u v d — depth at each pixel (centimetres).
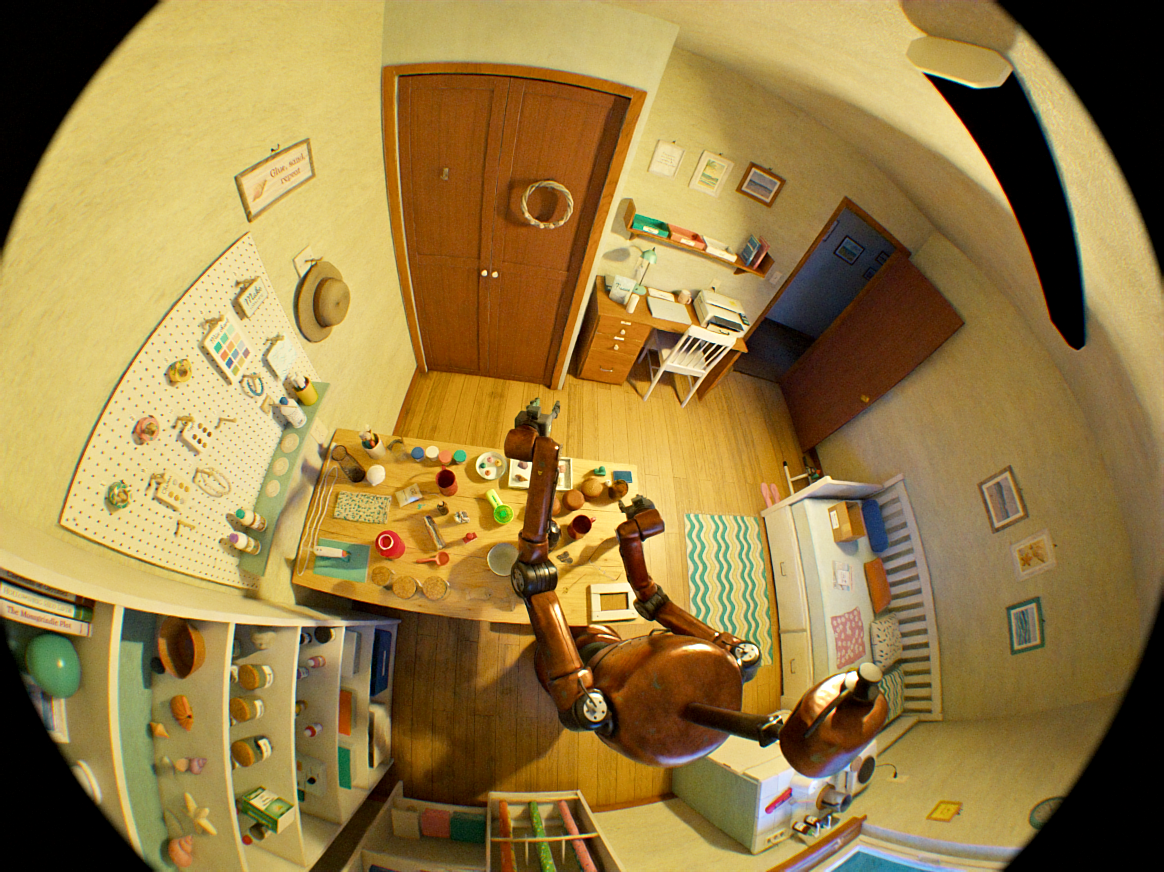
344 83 55.2
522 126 102.8
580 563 125.8
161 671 22.8
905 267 169.4
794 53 42.4
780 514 225.1
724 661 68.4
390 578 105.5
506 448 78.5
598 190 130.6
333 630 86.3
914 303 166.1
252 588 68.1
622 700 61.1
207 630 34.3
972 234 70.1
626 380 285.7
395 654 145.7
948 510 143.5
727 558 221.0
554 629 71.6
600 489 138.7
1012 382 96.1
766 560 226.8
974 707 68.6
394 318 176.5
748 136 132.4
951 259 131.8
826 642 153.3
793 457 289.9
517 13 56.3
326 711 71.3
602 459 240.5
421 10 48.0
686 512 233.5
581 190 131.3
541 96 91.0
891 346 192.9
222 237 43.3
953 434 146.1
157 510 34.9
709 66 99.0
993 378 111.5
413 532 116.5
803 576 191.9
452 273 171.4
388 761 105.3
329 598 122.7
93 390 17.4
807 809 67.9
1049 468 66.7
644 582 98.5
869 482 223.5
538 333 215.2
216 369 52.9
